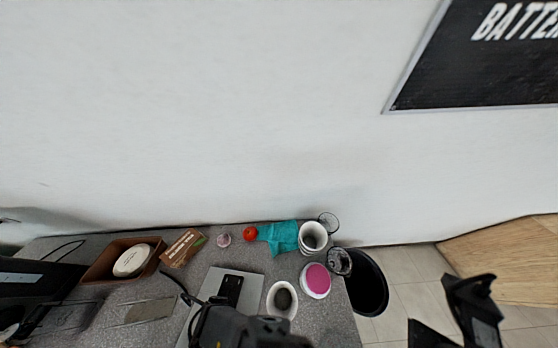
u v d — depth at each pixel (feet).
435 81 0.695
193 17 0.500
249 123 0.833
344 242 3.517
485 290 0.581
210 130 0.852
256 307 1.345
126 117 0.759
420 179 1.443
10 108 0.688
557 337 2.995
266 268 1.619
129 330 1.287
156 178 1.163
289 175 1.248
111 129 0.806
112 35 0.521
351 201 1.736
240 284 1.450
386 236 3.309
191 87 0.669
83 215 1.570
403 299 3.479
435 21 0.530
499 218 2.749
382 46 0.597
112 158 0.970
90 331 1.287
